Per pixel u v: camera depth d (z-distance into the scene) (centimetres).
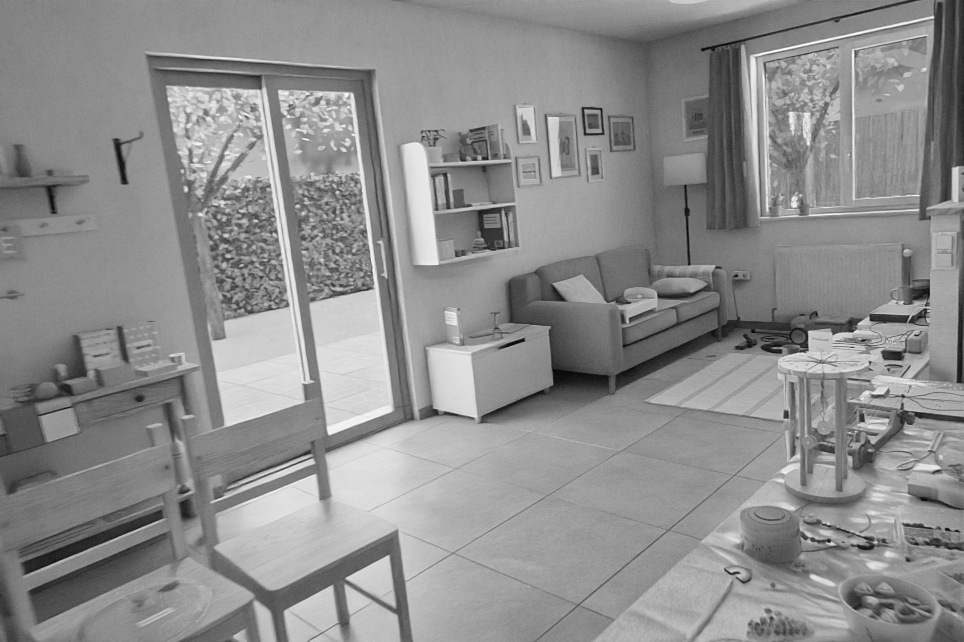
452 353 418.8
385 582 253.0
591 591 234.3
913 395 171.3
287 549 190.2
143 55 308.0
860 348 330.2
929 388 175.2
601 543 264.9
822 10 509.2
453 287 453.7
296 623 233.2
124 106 303.3
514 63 486.2
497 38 472.4
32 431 252.9
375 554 193.0
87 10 291.0
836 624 91.9
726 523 121.2
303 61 365.9
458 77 447.8
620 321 441.4
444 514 302.8
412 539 283.2
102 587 270.0
